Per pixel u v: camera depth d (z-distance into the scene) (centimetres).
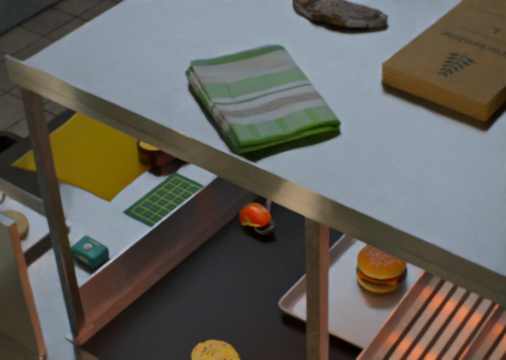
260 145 156.2
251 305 220.6
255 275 227.5
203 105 166.1
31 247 236.6
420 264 138.0
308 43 179.0
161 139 159.4
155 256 228.8
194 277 227.9
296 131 157.0
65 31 492.4
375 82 169.0
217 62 170.8
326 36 180.5
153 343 213.5
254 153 156.0
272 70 170.6
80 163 261.1
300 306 219.6
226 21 185.8
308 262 155.5
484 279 132.0
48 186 191.9
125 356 211.0
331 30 182.0
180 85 170.8
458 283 135.3
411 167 151.8
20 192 250.2
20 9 495.7
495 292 131.9
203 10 189.2
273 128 158.0
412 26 182.0
